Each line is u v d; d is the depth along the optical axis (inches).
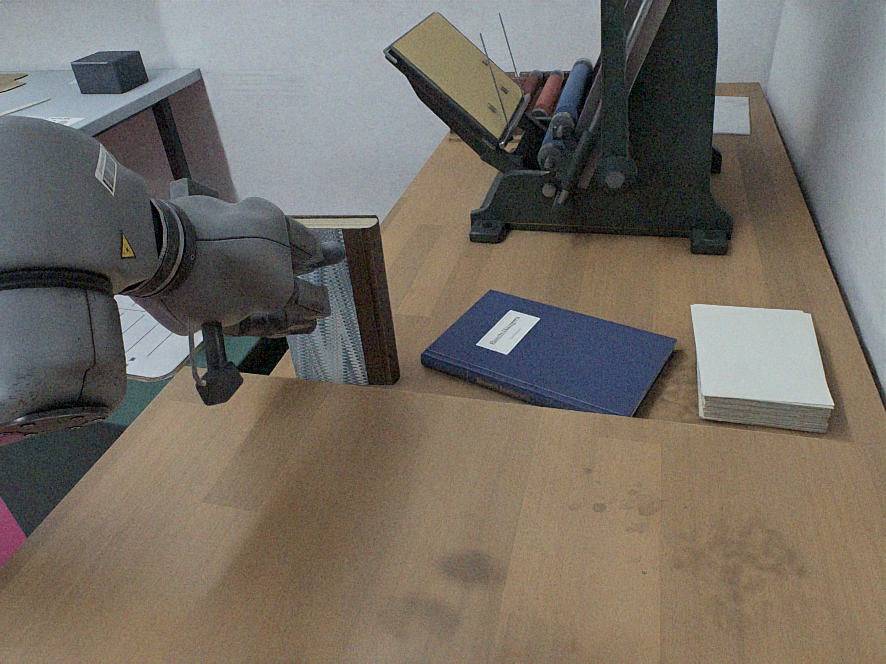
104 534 17.39
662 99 32.23
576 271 33.96
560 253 35.60
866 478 16.92
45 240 11.63
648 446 18.40
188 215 16.16
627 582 15.08
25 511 49.92
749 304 30.41
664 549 15.70
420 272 35.13
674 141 33.17
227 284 16.59
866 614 14.03
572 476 17.74
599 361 26.79
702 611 14.37
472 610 14.82
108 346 12.35
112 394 12.71
